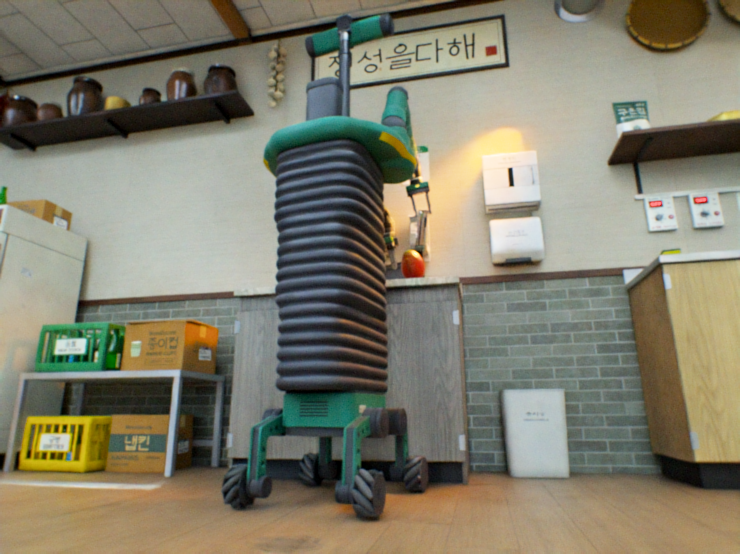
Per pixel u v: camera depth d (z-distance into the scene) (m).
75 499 1.562
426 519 1.267
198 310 2.816
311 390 1.510
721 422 1.702
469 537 1.084
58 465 2.256
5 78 3.600
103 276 3.023
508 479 1.986
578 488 1.743
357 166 1.614
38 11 3.026
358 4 3.002
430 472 1.939
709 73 2.538
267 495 1.410
